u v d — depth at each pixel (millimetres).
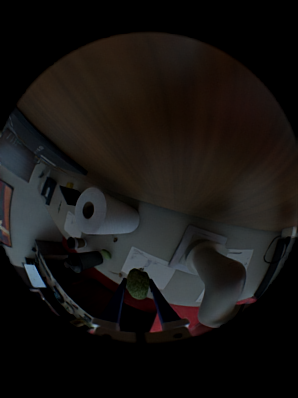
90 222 212
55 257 957
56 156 180
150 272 320
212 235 308
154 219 404
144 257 353
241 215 163
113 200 267
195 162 85
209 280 93
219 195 125
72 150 155
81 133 94
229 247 271
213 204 169
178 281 276
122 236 408
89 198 238
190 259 242
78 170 242
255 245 213
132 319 426
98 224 205
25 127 55
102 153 133
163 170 123
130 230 370
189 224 361
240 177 70
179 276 285
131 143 93
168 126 60
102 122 72
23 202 683
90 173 293
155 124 62
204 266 145
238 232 280
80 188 586
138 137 81
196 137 59
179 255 315
